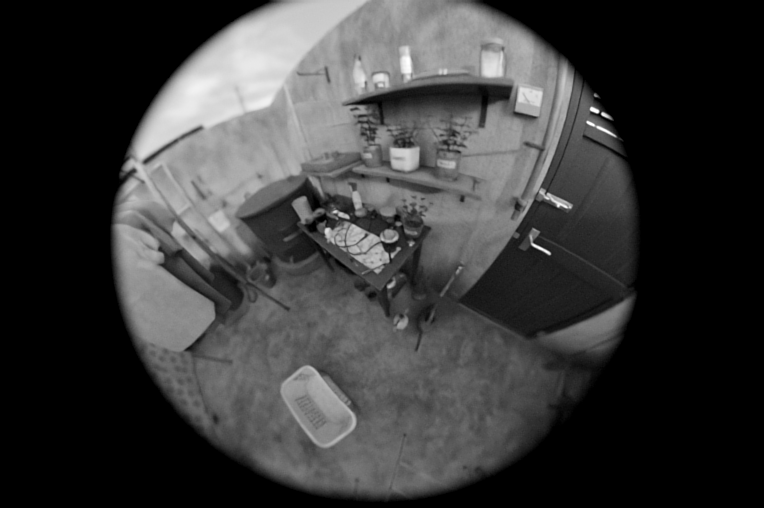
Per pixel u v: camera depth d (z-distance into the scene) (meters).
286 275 1.723
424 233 0.859
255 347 1.020
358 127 0.730
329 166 0.729
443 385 0.733
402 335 1.098
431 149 0.573
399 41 0.256
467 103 0.337
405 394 0.734
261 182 1.496
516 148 0.327
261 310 1.354
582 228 0.255
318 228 0.945
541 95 0.142
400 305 1.307
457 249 0.853
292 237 1.350
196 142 0.655
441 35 0.177
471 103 0.328
